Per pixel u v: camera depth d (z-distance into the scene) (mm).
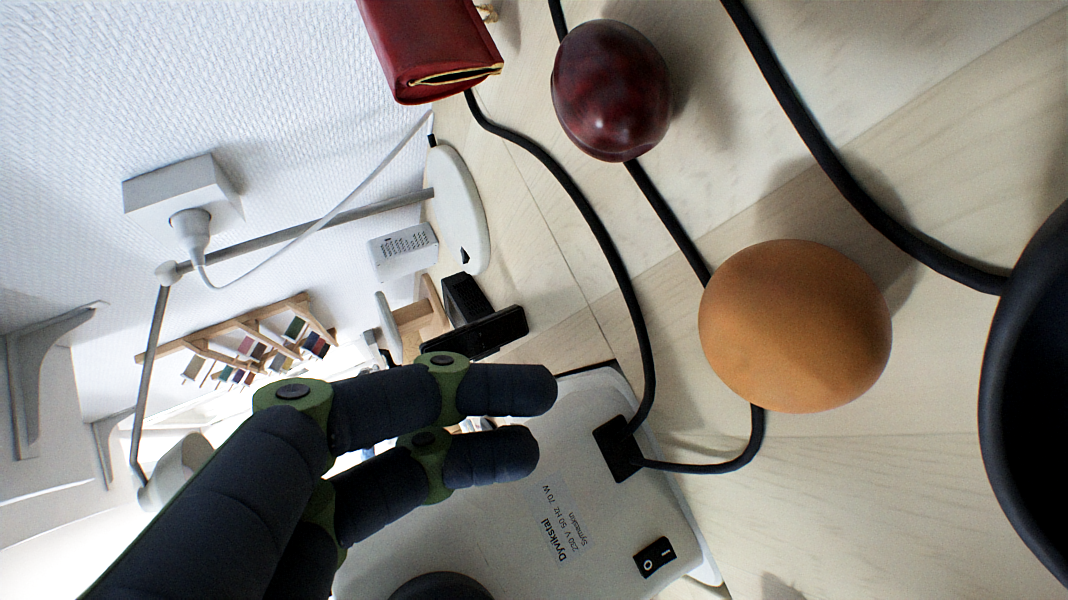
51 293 359
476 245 381
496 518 209
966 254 80
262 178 398
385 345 1638
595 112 129
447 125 379
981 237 76
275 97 314
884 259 99
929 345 93
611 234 212
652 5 138
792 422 145
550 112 222
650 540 226
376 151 454
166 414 1630
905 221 91
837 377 82
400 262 564
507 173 299
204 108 284
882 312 84
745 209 136
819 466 138
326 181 460
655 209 170
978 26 64
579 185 223
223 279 543
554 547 211
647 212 182
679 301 183
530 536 210
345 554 76
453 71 205
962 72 69
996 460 51
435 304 711
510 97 256
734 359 98
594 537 219
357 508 76
